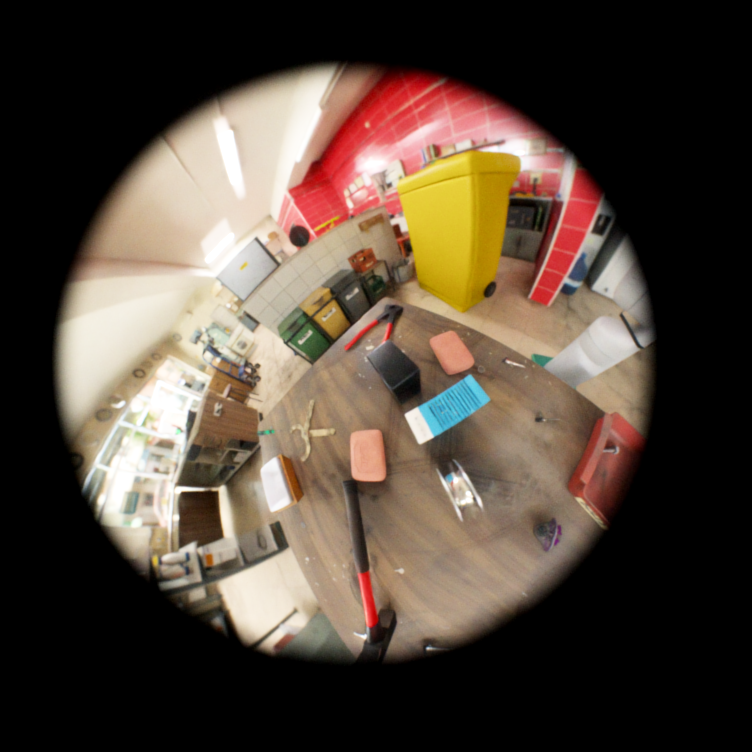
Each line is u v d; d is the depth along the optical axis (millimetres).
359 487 196
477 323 1012
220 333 4293
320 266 1423
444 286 1154
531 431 108
